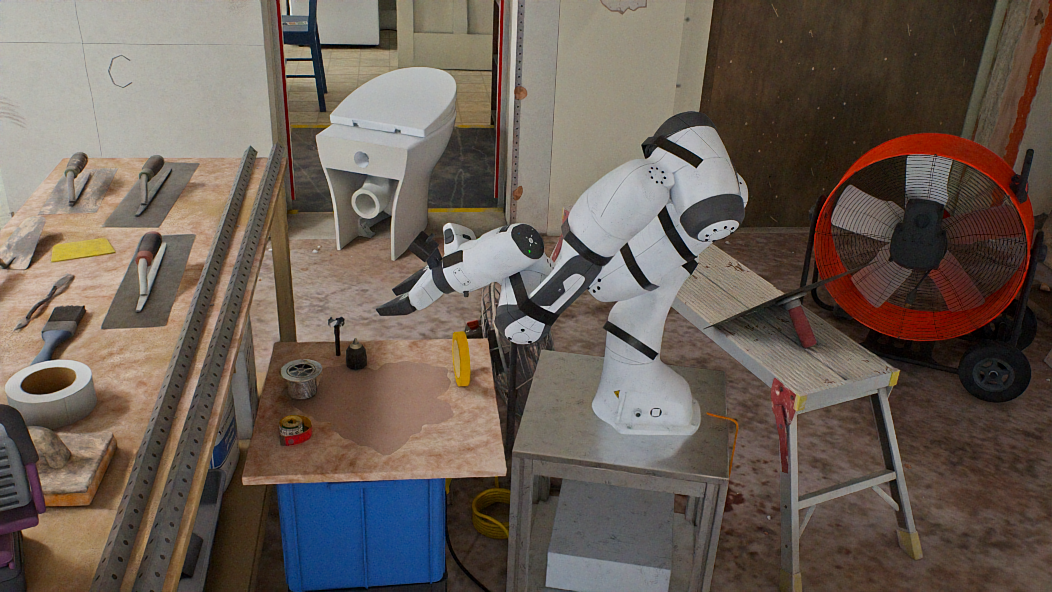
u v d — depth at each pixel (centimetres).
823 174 418.2
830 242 343.2
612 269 176.2
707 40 380.5
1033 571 242.9
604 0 368.5
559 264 162.3
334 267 377.2
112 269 189.4
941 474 276.6
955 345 343.1
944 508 263.3
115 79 359.4
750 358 238.2
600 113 389.2
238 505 222.5
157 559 118.8
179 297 180.5
